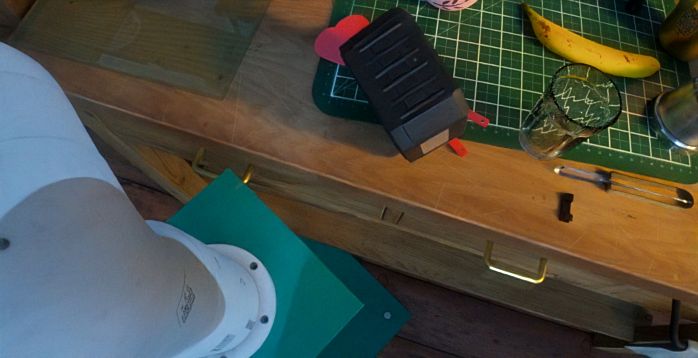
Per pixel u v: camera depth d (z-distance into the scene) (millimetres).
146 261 153
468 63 445
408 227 551
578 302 962
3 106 147
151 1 469
